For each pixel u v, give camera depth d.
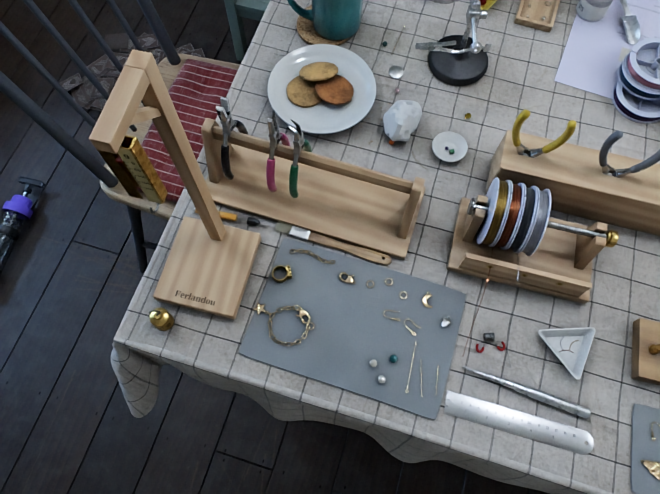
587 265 0.693
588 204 0.702
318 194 0.735
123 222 1.557
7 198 1.586
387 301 0.686
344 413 0.637
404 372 0.652
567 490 0.619
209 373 0.660
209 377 0.691
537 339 0.670
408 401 0.639
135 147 0.397
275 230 0.726
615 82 0.820
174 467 1.309
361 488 1.292
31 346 1.420
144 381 0.777
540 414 0.636
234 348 0.665
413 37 0.854
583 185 0.673
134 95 0.395
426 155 0.771
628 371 0.656
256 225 0.728
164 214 1.066
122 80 0.397
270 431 1.341
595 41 0.850
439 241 0.720
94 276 1.494
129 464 1.312
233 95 0.811
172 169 1.070
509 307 0.686
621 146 0.778
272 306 0.683
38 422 1.348
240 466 1.310
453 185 0.753
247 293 0.692
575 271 0.689
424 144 0.778
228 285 0.676
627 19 0.861
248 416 1.354
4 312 1.455
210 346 0.665
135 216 1.202
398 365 0.655
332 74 0.783
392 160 0.768
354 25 0.825
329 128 0.771
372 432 0.763
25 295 1.474
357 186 0.740
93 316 1.451
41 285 1.485
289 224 0.723
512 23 0.865
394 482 1.298
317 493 1.288
